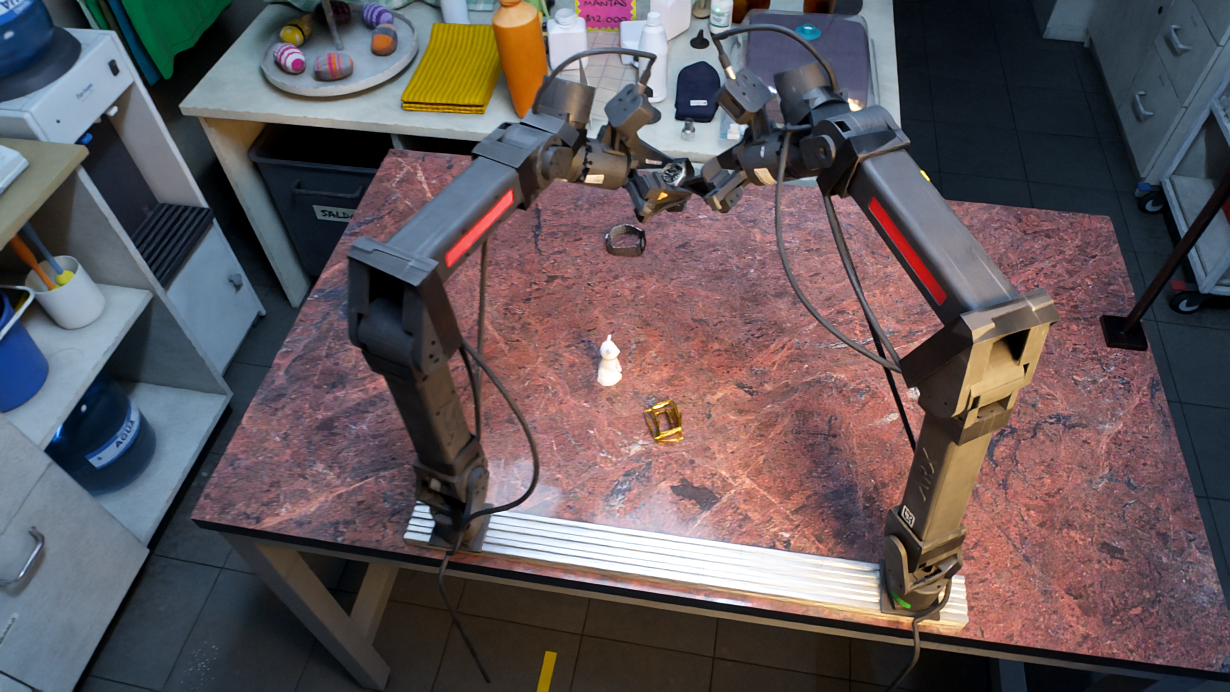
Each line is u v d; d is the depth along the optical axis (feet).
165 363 6.737
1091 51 10.699
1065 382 3.937
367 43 6.432
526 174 2.757
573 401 3.931
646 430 3.818
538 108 2.955
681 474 3.666
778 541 3.451
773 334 4.167
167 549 6.460
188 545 6.480
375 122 5.950
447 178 5.006
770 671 5.776
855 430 3.792
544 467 3.704
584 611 6.085
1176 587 3.273
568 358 4.098
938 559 2.923
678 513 3.544
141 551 6.021
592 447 3.765
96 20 6.137
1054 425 3.783
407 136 6.270
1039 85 10.239
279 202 7.152
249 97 6.196
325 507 3.596
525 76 5.574
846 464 3.679
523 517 3.474
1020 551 3.393
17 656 4.960
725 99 2.861
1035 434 3.754
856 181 2.506
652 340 4.159
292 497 3.631
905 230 2.349
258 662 5.882
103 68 5.520
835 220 2.621
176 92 7.798
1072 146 9.448
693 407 3.894
